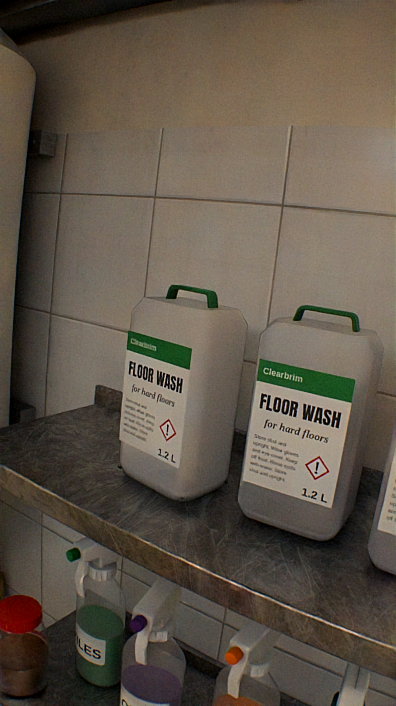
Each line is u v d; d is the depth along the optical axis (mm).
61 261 857
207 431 521
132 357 547
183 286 546
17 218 778
